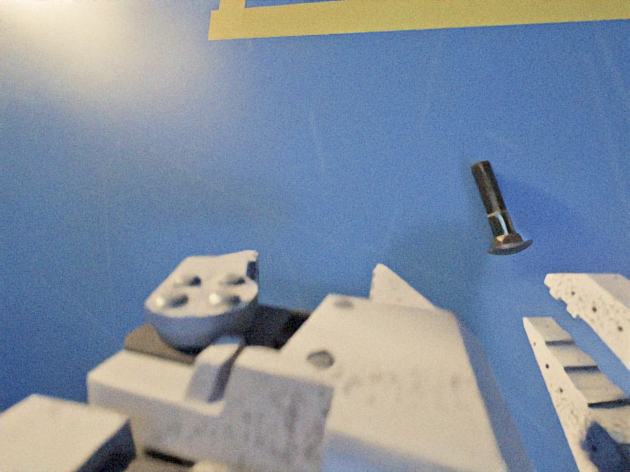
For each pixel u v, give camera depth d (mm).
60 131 297
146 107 267
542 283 183
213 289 67
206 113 250
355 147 215
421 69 202
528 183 185
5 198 321
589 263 176
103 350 283
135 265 272
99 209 284
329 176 220
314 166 224
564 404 128
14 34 316
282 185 231
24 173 312
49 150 302
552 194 181
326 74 221
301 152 227
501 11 188
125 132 274
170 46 260
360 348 52
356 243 215
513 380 188
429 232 201
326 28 220
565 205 180
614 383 173
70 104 293
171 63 259
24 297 314
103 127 282
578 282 126
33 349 310
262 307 75
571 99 179
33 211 309
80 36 289
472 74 193
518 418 187
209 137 249
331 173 220
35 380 310
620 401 122
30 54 309
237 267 81
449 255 198
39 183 306
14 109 316
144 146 268
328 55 220
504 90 188
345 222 217
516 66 186
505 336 189
